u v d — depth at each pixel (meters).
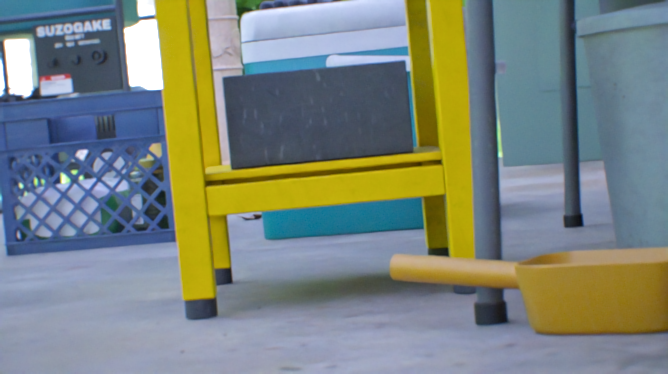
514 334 1.286
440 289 1.657
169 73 1.571
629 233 1.573
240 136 1.634
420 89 1.908
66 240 2.788
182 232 1.579
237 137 1.634
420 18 1.904
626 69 1.531
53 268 2.425
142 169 2.765
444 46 1.577
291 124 1.635
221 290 1.856
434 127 1.910
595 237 2.096
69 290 2.035
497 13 4.350
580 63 4.263
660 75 1.503
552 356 1.158
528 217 2.571
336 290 1.741
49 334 1.580
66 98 2.770
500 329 1.322
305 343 1.346
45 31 5.052
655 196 1.530
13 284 2.204
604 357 1.132
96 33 5.012
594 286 1.227
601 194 2.991
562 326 1.248
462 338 1.290
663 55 1.498
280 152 1.636
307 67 2.555
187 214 1.578
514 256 1.939
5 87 5.672
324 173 1.912
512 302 1.493
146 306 1.757
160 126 2.757
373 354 1.248
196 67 1.901
